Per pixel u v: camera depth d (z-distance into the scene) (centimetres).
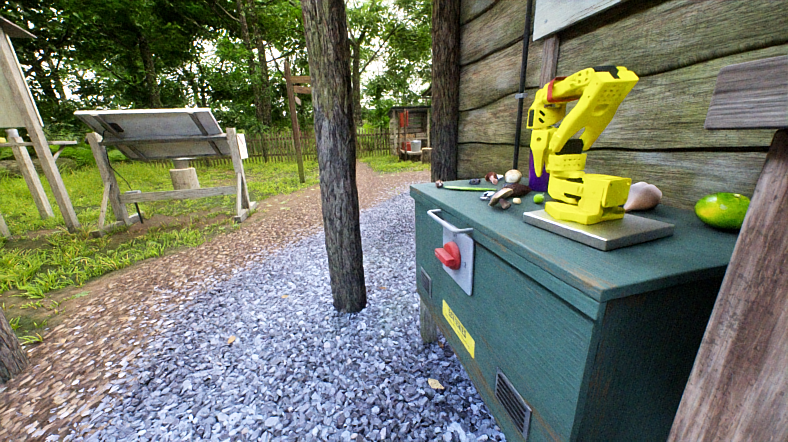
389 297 133.1
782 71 13.2
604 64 71.5
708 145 53.7
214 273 165.2
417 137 877.3
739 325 17.0
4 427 78.5
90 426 77.6
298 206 319.0
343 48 94.6
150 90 1646.5
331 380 88.7
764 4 45.5
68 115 999.3
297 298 135.9
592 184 41.8
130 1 1384.7
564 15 76.6
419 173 532.6
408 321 115.3
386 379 88.3
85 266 183.6
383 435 72.1
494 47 113.9
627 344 34.0
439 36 136.9
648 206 50.4
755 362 16.5
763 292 15.9
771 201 15.3
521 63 95.7
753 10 46.7
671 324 35.0
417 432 72.4
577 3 72.6
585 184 43.2
